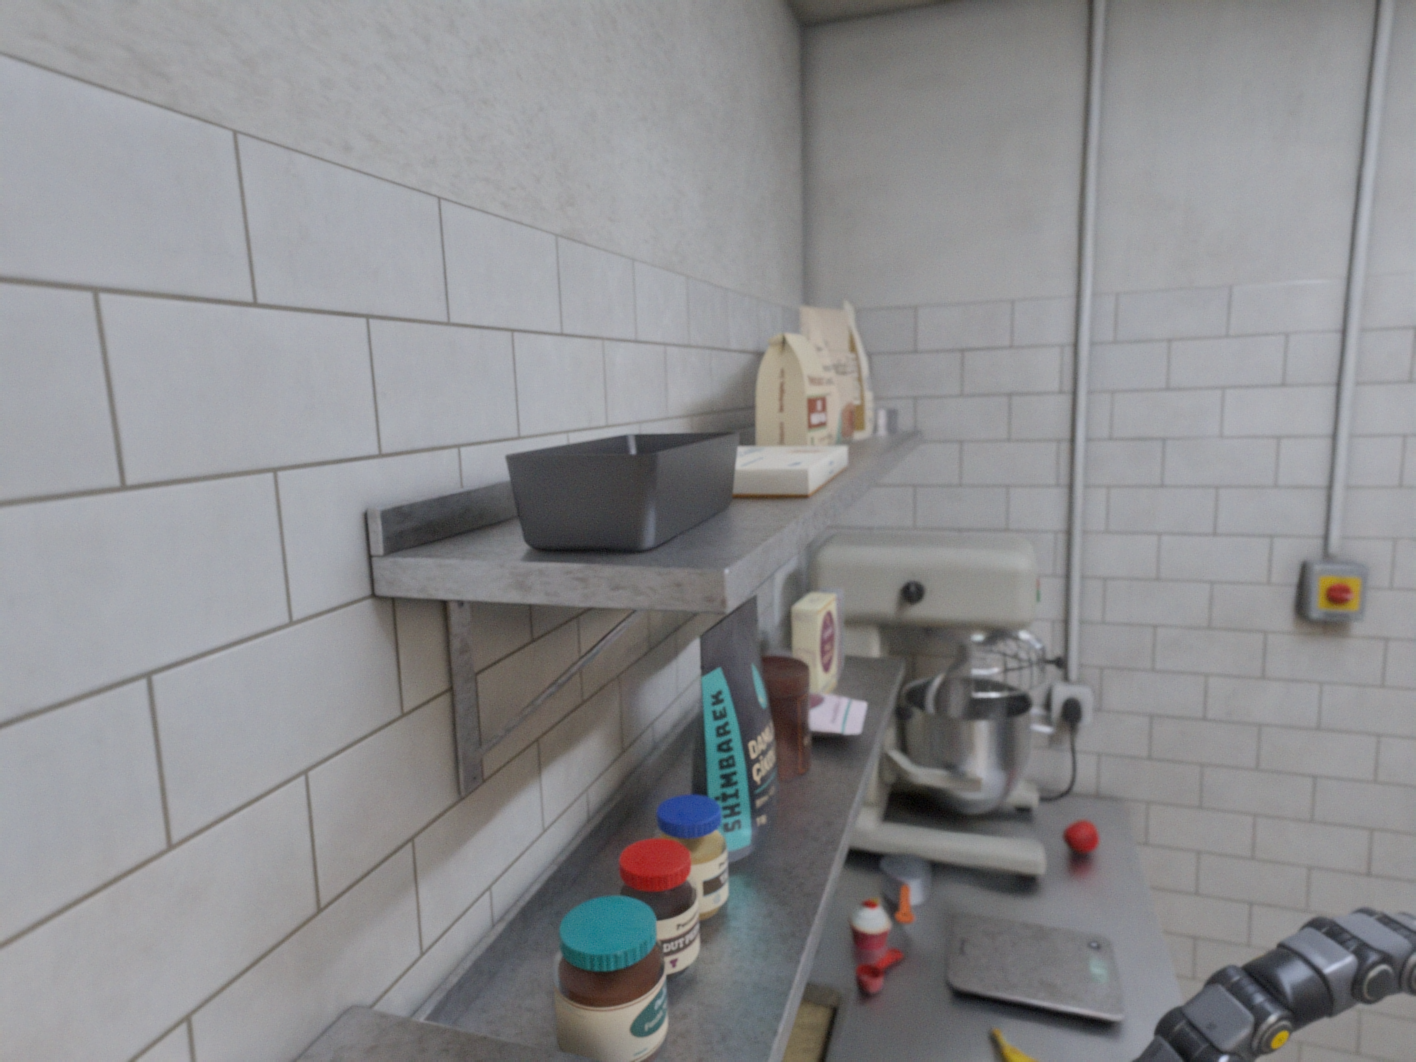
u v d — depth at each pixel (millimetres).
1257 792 1903
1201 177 1761
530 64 849
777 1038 711
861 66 1924
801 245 1996
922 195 1925
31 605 424
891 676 1547
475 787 769
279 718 567
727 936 839
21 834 423
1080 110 1807
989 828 1876
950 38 1861
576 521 621
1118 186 1807
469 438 761
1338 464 1747
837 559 1742
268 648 557
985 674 2043
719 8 1396
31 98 422
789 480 879
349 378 621
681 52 1238
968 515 1999
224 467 524
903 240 1951
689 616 1316
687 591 564
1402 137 1657
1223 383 1803
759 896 901
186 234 498
